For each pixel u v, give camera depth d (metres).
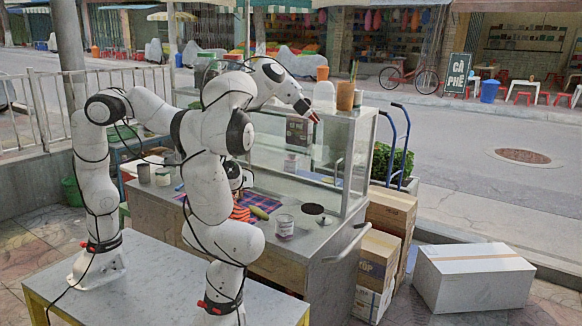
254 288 1.331
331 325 1.777
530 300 2.364
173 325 1.154
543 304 2.331
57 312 1.236
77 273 1.308
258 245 0.983
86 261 1.318
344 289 1.830
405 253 2.300
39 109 3.201
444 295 2.178
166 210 1.767
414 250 2.861
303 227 1.527
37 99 3.171
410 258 2.757
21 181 3.174
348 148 1.498
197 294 1.292
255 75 1.188
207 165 0.841
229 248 0.979
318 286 1.502
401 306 2.276
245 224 1.013
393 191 2.376
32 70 3.090
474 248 2.386
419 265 2.386
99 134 1.217
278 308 1.238
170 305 1.237
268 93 1.203
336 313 1.804
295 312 1.223
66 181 3.422
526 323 2.171
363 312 2.133
